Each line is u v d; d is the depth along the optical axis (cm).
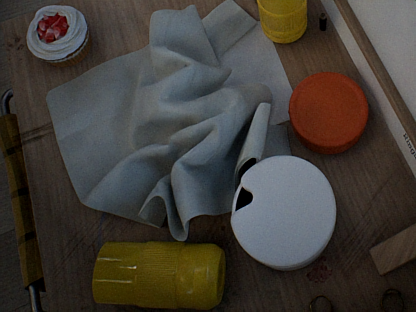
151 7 66.8
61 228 54.2
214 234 53.2
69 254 53.0
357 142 57.1
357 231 52.7
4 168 133.3
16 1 158.0
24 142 58.9
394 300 49.6
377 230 52.7
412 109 51.7
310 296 50.1
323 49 62.7
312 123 55.4
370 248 51.9
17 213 59.2
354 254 51.7
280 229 46.7
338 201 54.2
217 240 52.9
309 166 49.2
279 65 62.0
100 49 64.2
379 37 54.4
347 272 50.9
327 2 63.1
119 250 48.5
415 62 49.7
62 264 52.5
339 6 58.2
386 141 57.0
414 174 53.8
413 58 49.8
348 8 58.1
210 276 46.7
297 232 46.4
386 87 53.2
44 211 55.1
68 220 54.6
